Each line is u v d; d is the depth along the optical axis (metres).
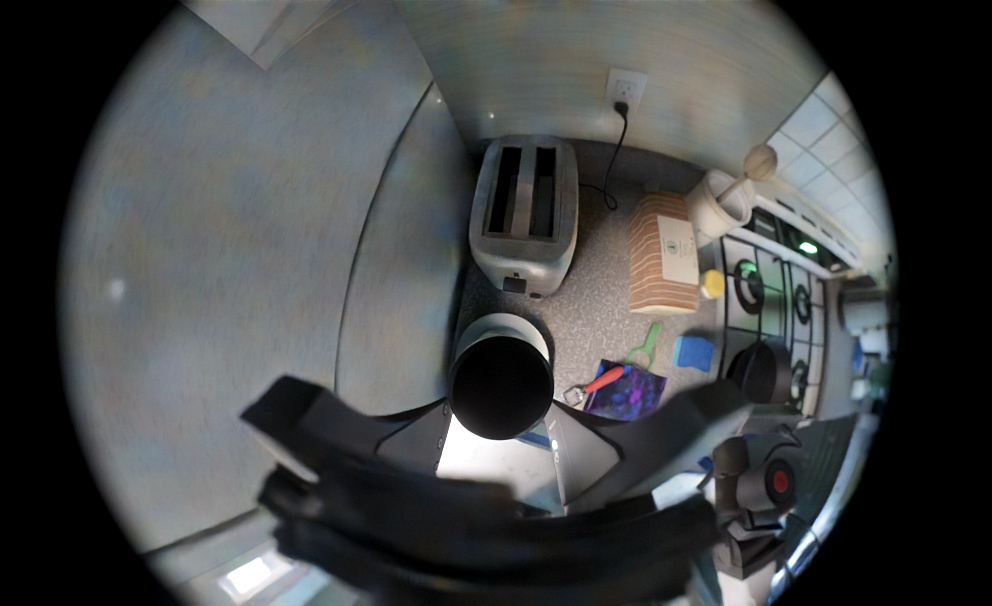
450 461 0.416
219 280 0.077
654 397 0.320
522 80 0.241
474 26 0.150
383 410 0.281
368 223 0.214
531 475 0.361
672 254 0.251
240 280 0.093
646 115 0.221
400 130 0.215
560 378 0.389
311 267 0.154
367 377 0.245
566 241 0.239
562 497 0.073
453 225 0.431
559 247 0.241
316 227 0.151
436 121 0.281
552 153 0.274
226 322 0.084
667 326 0.334
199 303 0.064
